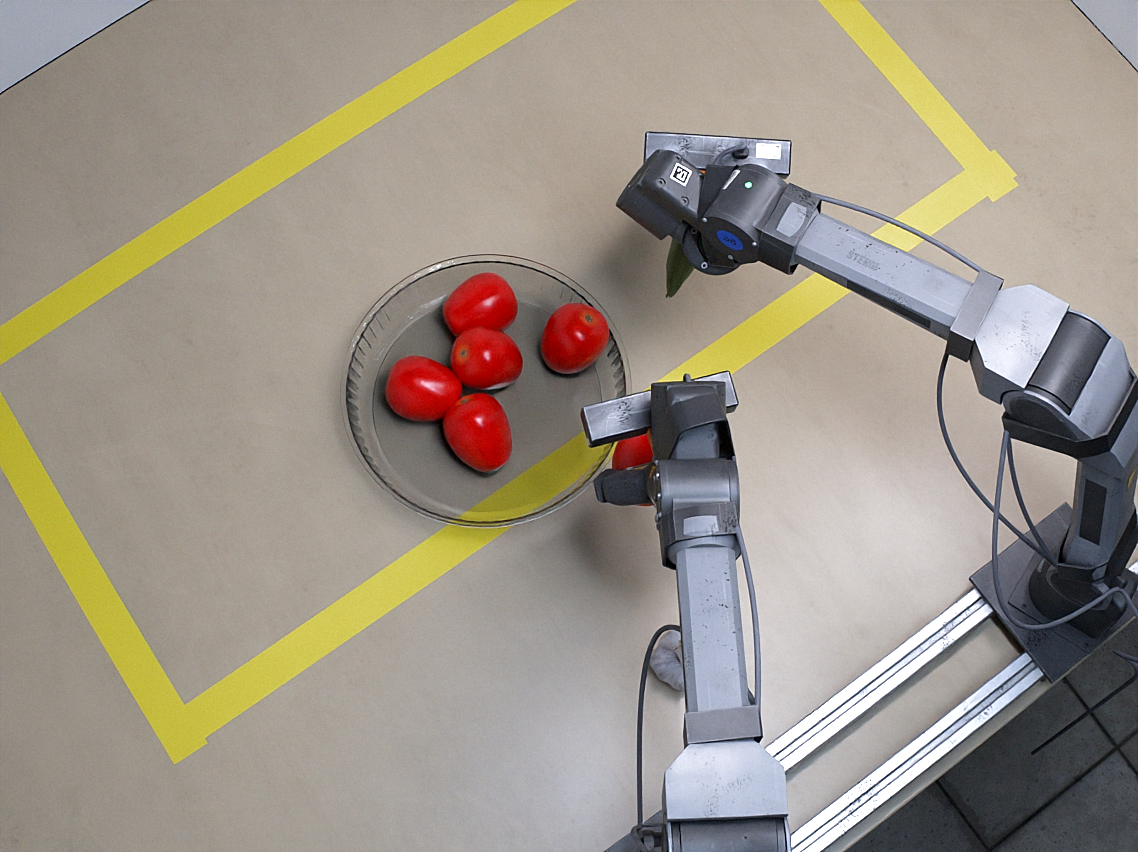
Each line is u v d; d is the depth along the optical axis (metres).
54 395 1.763
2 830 1.612
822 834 1.594
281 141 1.864
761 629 1.686
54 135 1.867
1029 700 1.663
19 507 1.722
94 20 1.891
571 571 1.705
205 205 1.837
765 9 1.925
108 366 1.774
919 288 1.329
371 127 1.870
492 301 1.733
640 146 1.864
